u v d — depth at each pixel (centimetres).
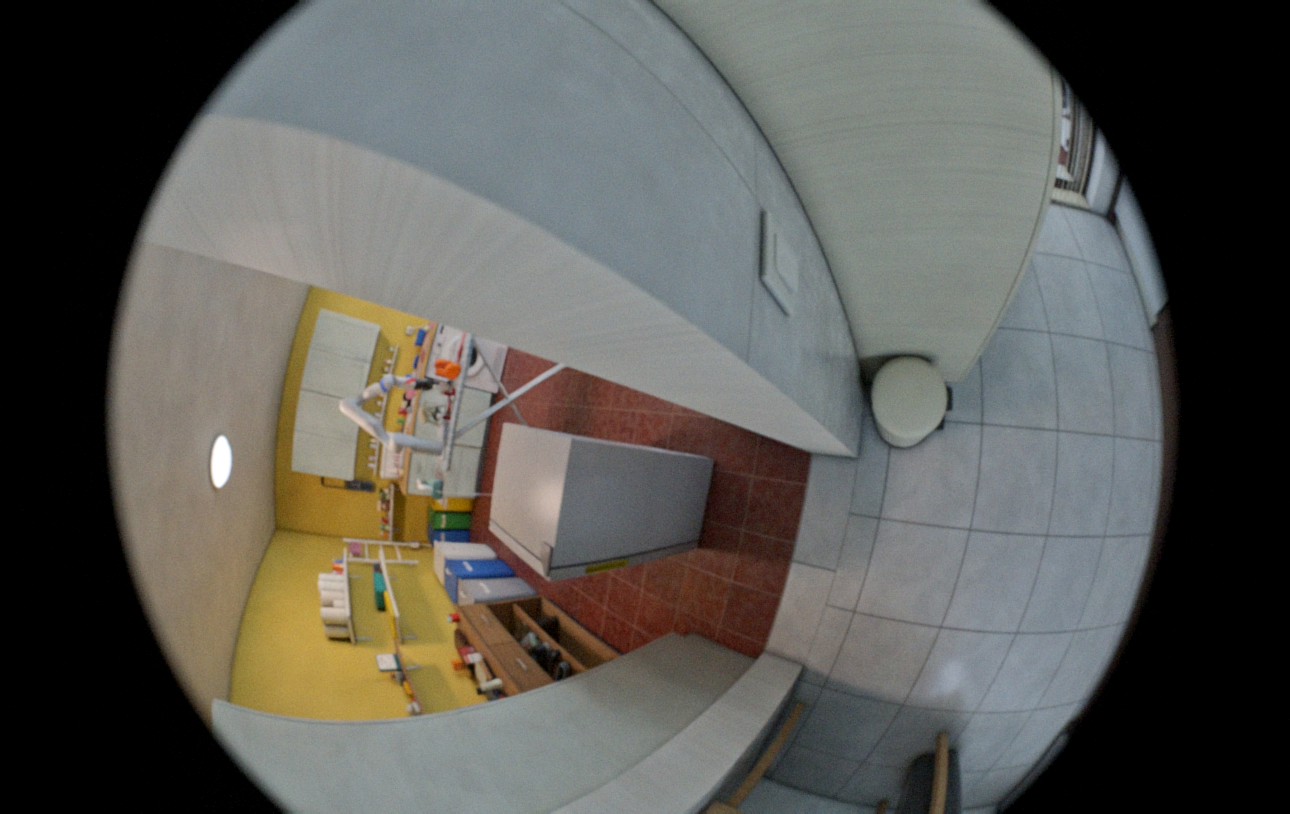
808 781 74.1
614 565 110.6
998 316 40.8
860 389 101.3
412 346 307.9
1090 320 35.2
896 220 33.6
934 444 91.5
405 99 5.4
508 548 272.5
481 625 154.8
